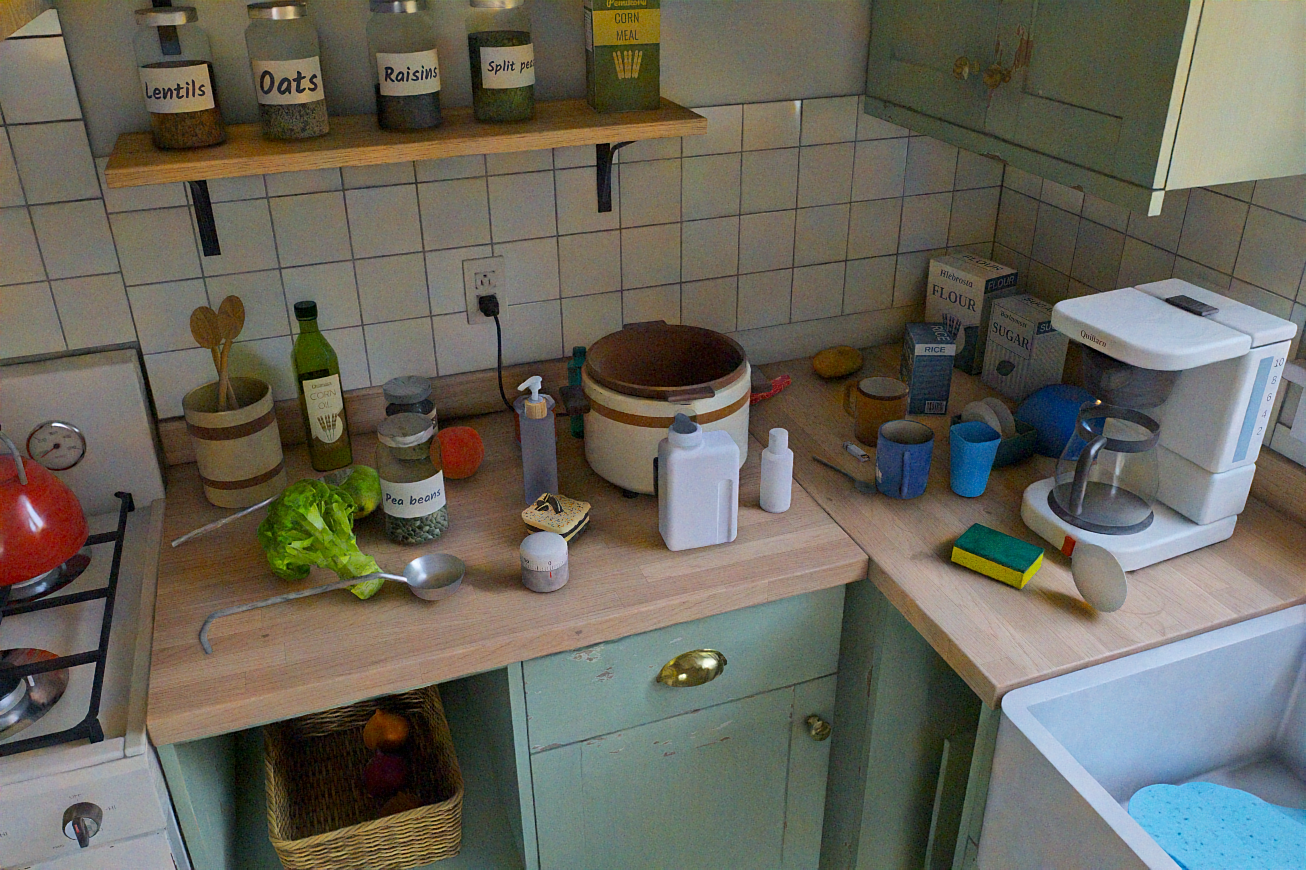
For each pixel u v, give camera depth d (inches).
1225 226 61.08
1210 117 48.82
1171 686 50.23
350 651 49.95
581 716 55.31
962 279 75.30
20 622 53.89
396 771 62.96
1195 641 50.65
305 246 63.68
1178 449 55.99
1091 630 50.90
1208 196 61.86
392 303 67.10
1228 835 48.52
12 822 44.43
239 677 48.34
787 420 70.91
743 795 63.05
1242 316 52.65
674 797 61.01
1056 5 53.85
